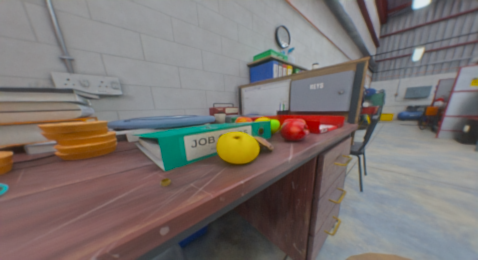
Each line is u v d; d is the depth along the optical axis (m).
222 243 0.765
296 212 0.523
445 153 2.010
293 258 0.584
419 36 5.373
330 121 0.651
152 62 0.873
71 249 0.097
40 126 0.247
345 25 2.963
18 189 0.177
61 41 0.625
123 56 0.780
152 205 0.139
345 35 3.164
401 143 2.585
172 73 0.958
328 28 2.502
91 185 0.182
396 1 5.143
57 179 0.201
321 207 0.501
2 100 0.329
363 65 0.646
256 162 0.242
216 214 0.185
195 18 0.996
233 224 0.889
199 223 0.169
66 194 0.163
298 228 0.532
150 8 0.823
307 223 0.497
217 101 1.231
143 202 0.144
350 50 3.612
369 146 2.461
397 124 4.986
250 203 0.739
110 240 0.103
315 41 2.257
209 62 1.121
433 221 0.865
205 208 0.147
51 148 0.352
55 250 0.096
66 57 0.639
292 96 0.876
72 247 0.098
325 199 0.521
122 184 0.182
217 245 0.755
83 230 0.112
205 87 1.134
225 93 1.273
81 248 0.097
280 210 0.584
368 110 4.075
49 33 0.611
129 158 0.283
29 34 0.579
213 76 1.165
